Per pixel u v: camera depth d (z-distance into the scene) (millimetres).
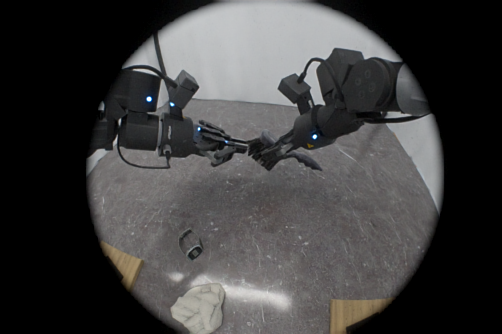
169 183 480
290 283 309
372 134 715
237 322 259
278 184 490
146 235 363
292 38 652
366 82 150
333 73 184
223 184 484
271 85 835
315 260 341
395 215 419
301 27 612
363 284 303
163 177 497
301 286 305
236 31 664
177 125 229
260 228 391
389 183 504
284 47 686
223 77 833
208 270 321
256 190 471
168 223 390
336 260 340
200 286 286
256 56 733
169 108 217
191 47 729
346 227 396
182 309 243
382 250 352
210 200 443
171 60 785
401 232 382
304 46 670
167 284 294
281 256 347
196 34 679
